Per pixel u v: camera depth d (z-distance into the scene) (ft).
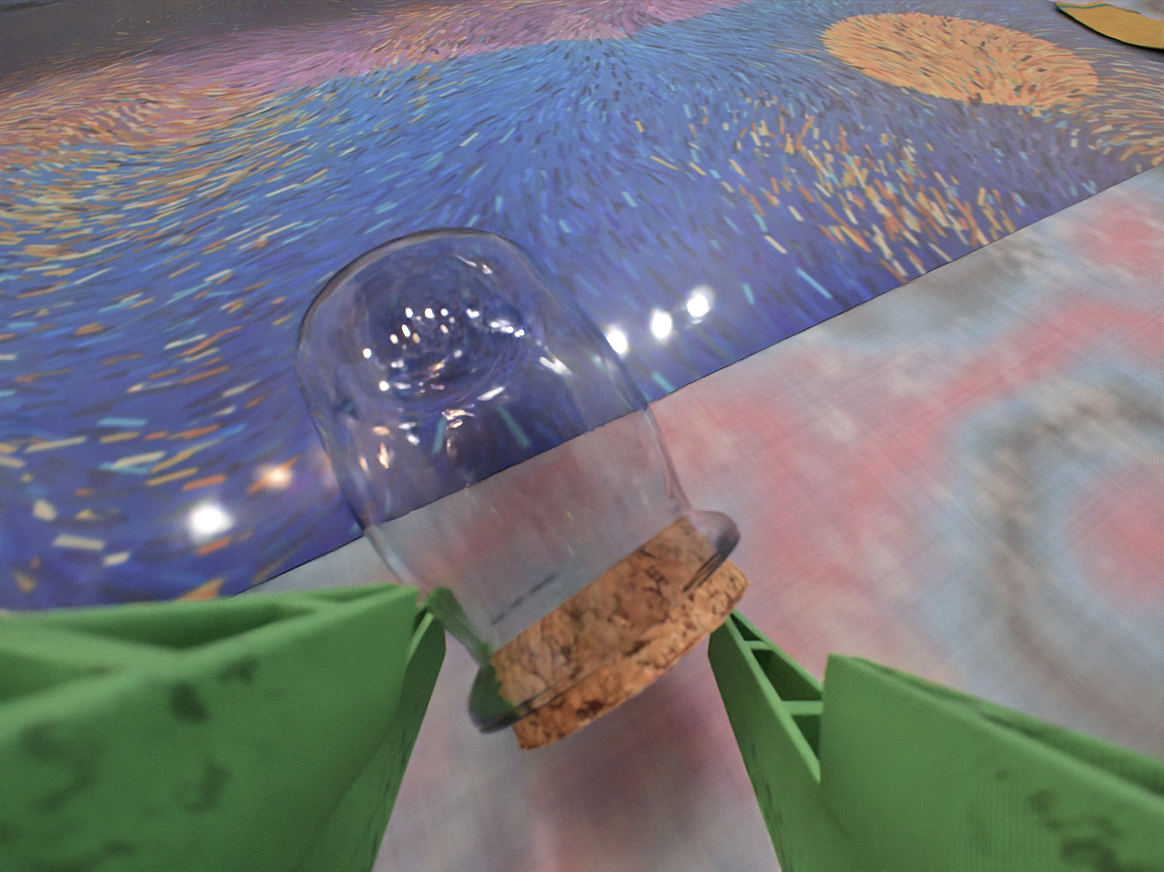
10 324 0.528
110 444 0.426
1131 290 0.527
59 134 0.834
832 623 0.327
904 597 0.336
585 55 0.994
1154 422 0.419
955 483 0.388
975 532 0.363
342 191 0.681
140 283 0.566
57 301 0.550
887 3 1.199
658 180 0.679
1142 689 0.297
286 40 1.111
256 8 1.296
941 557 0.352
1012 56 0.965
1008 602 0.332
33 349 0.502
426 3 1.269
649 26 1.105
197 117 0.856
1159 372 0.454
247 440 0.425
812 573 0.347
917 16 1.131
